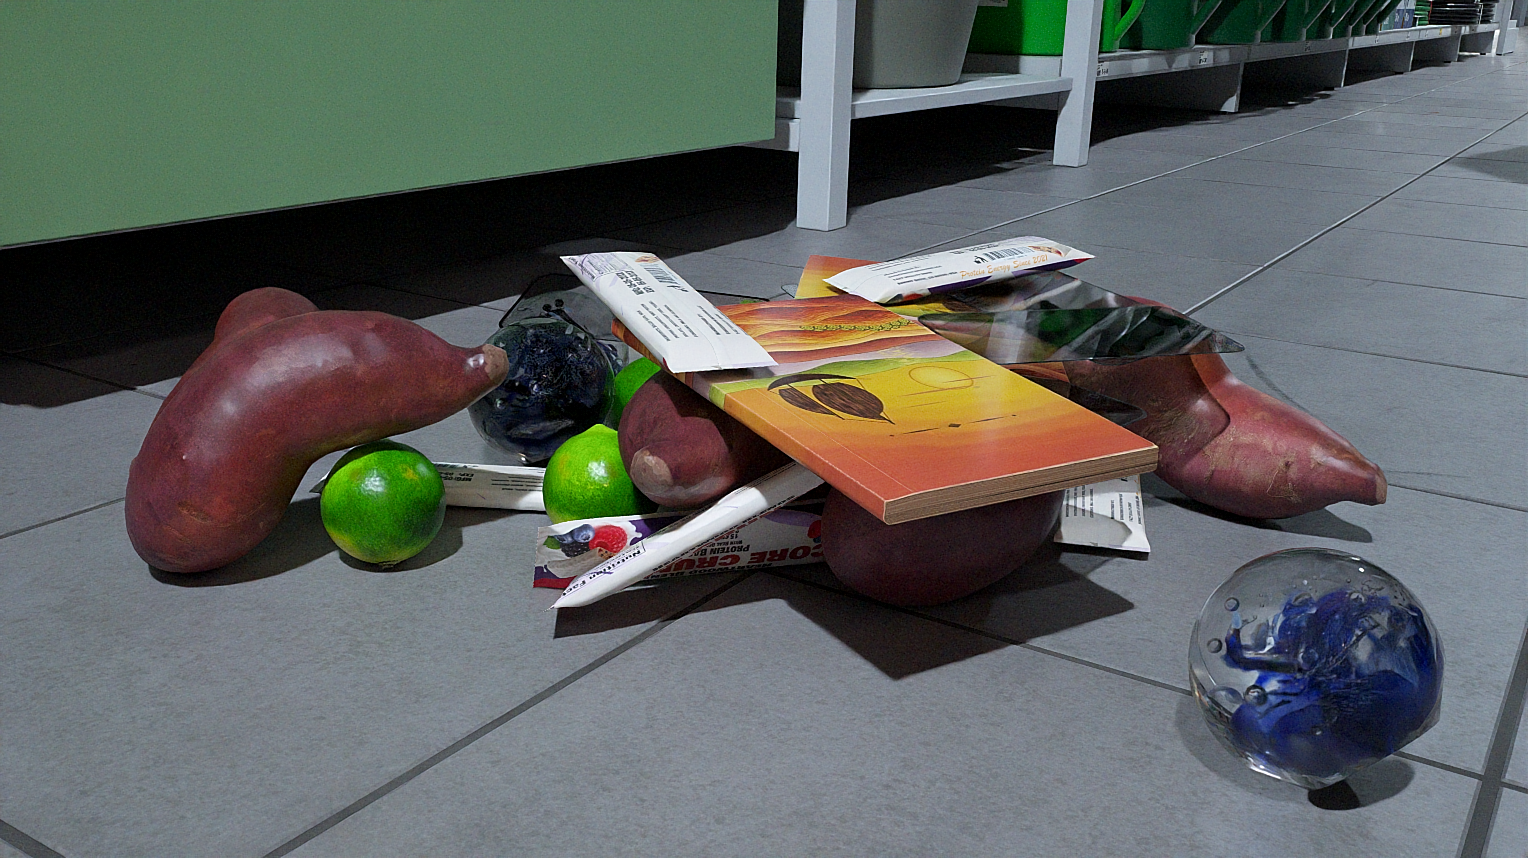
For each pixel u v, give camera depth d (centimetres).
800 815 44.1
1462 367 100.2
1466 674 54.7
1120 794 45.7
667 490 52.4
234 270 120.1
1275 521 69.8
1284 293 122.9
